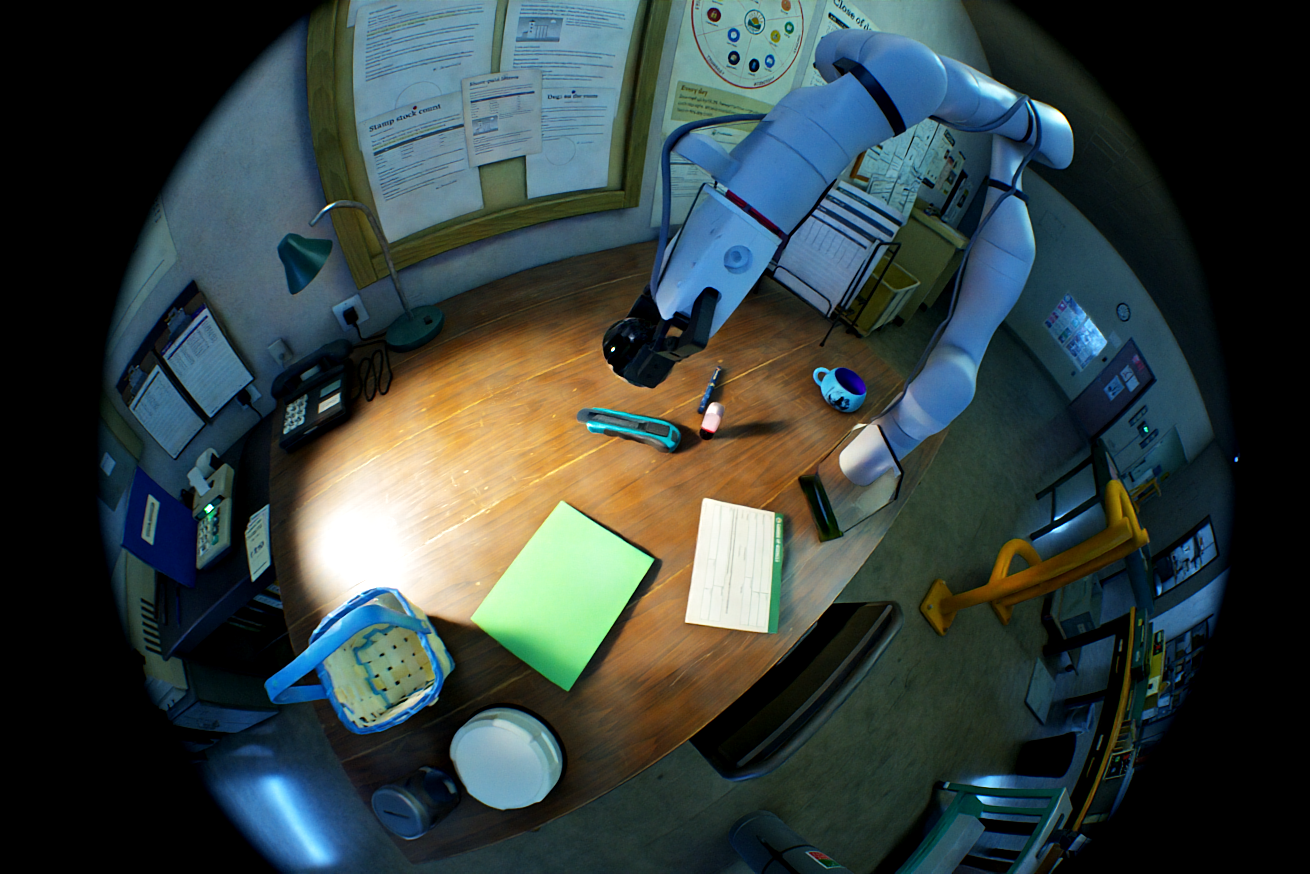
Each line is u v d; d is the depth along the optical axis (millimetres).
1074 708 814
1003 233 223
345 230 420
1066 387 3428
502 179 612
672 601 472
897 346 2458
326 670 228
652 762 342
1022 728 852
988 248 253
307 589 346
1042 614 1290
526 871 511
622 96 572
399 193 463
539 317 753
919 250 2126
